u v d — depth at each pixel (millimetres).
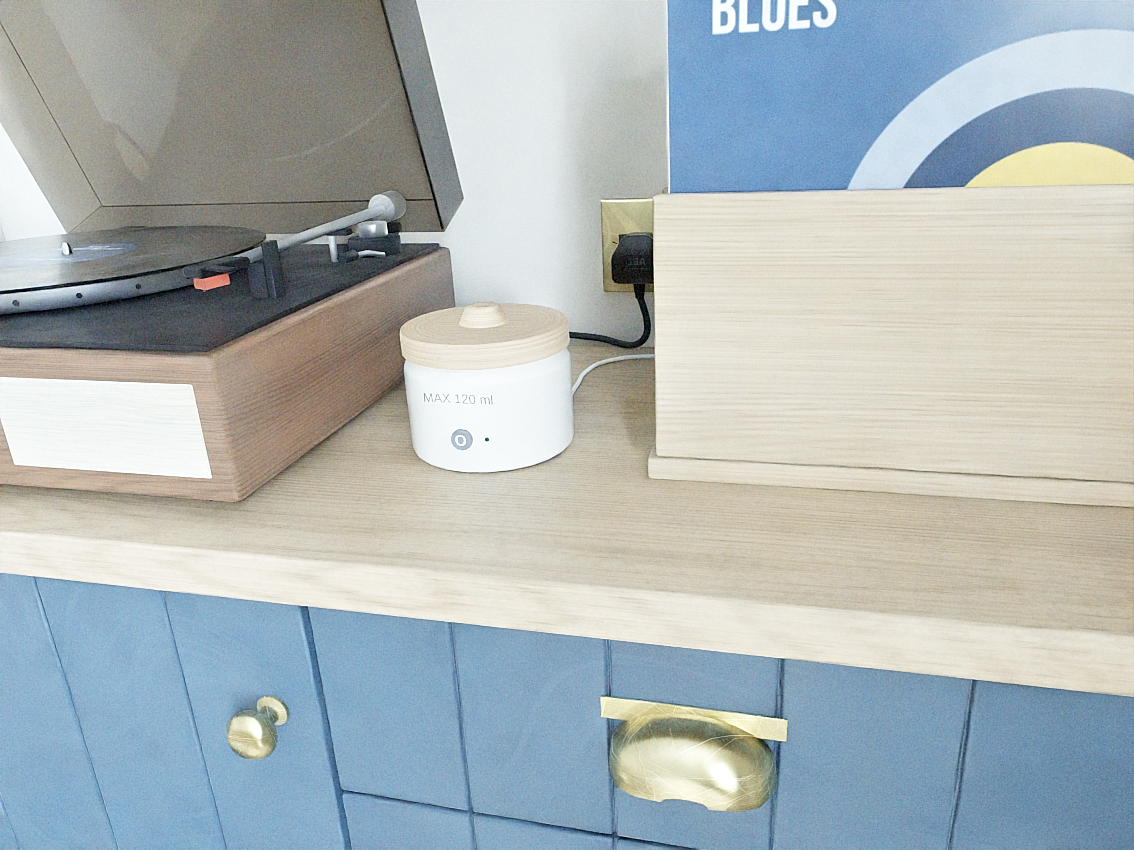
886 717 422
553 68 757
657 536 459
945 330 455
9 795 628
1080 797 411
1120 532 439
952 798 430
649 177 770
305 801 550
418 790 521
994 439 469
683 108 455
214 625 514
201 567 473
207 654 524
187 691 544
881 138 438
